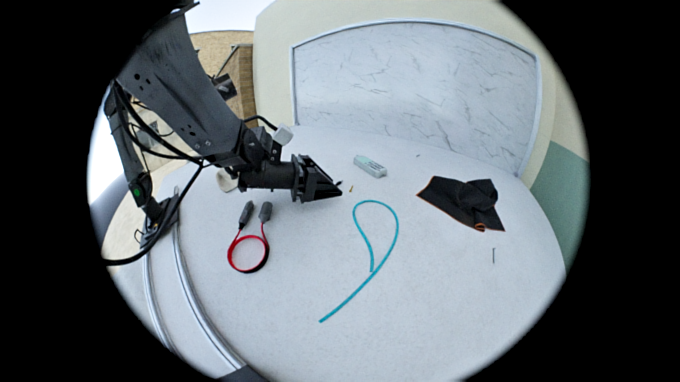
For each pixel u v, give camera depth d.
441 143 0.690
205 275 0.127
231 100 1.702
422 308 0.108
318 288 0.152
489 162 0.532
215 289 0.113
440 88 0.529
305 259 0.194
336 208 0.299
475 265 0.139
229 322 0.073
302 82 1.002
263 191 0.351
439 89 0.536
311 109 1.108
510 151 0.405
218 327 0.057
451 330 0.058
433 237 0.216
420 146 0.699
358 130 0.978
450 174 0.425
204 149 0.112
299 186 0.247
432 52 0.421
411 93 0.644
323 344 0.075
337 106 0.964
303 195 0.252
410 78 0.594
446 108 0.571
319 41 0.699
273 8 0.579
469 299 0.091
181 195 0.104
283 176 0.244
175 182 0.388
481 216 0.223
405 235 0.229
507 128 0.370
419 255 0.188
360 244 0.220
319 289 0.150
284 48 0.929
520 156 0.359
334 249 0.212
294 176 0.242
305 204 0.310
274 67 1.136
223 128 0.107
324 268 0.181
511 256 0.113
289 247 0.212
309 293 0.144
